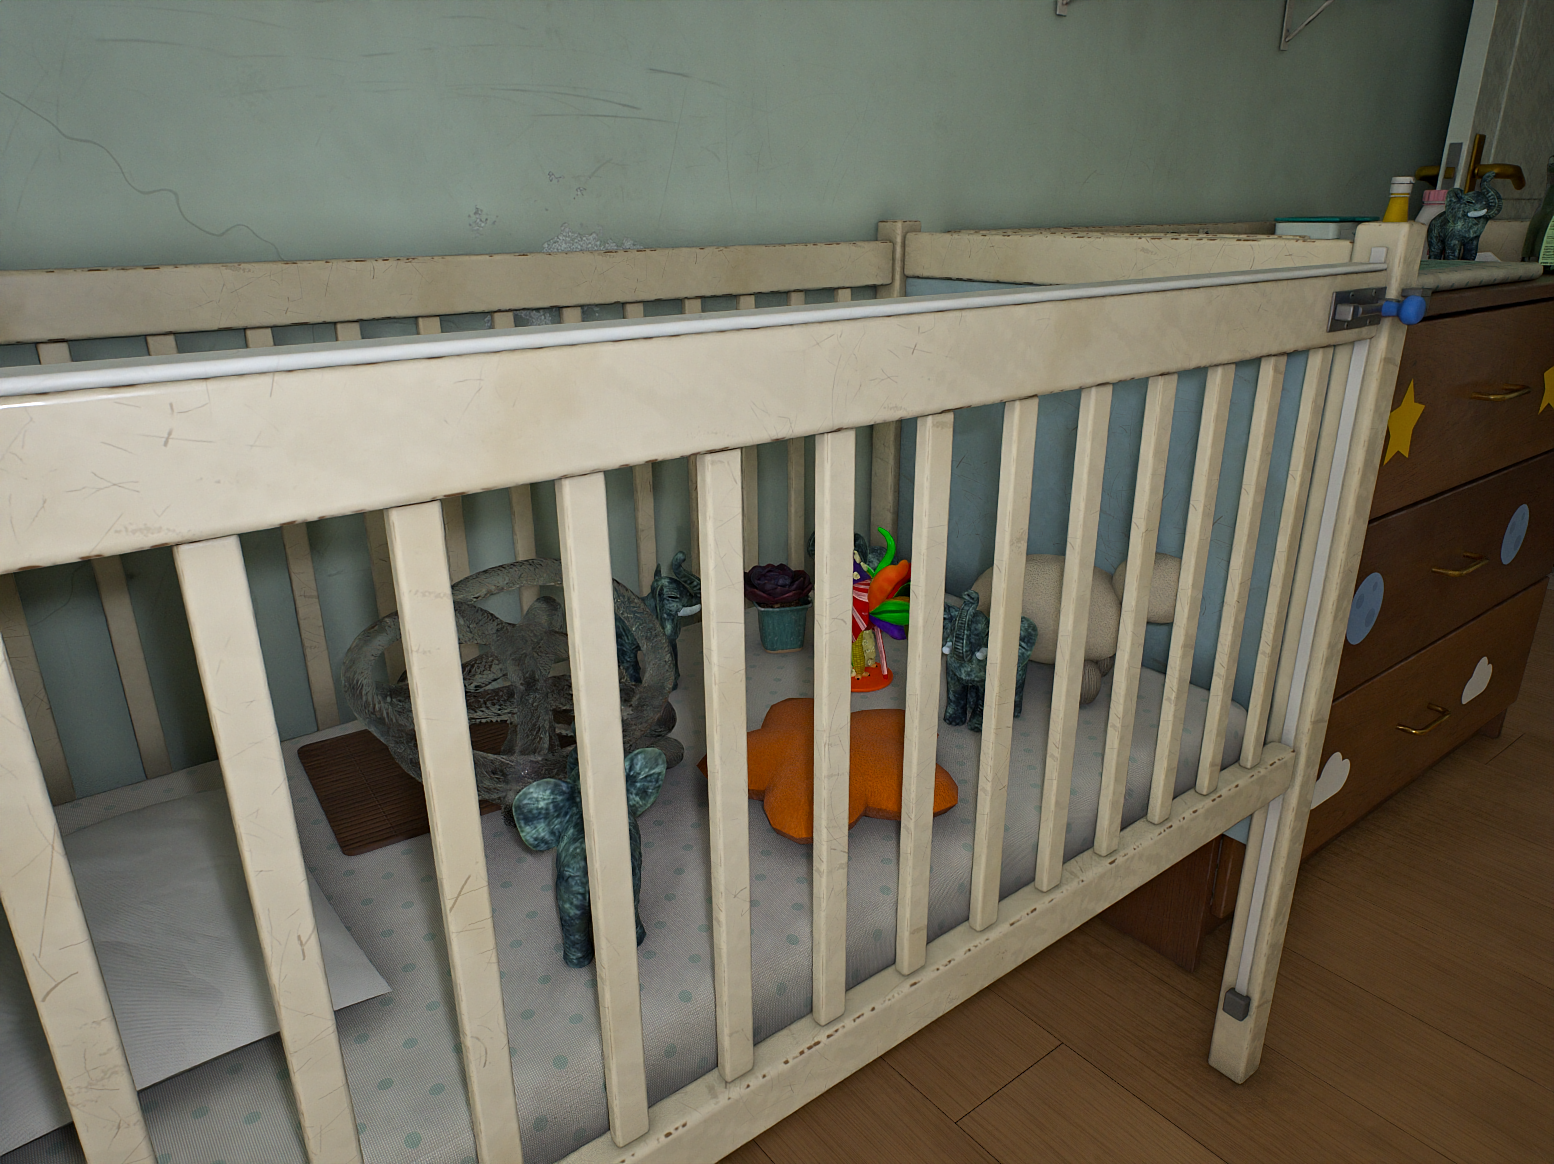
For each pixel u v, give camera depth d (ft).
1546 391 5.106
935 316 1.846
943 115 4.534
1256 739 3.244
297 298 3.030
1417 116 7.166
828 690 1.977
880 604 3.475
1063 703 2.504
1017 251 3.923
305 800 2.936
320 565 3.415
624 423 1.514
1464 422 4.560
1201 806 3.089
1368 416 3.033
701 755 3.158
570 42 3.451
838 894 2.166
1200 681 3.725
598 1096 2.055
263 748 1.346
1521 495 5.308
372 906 2.485
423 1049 2.059
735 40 3.820
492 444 1.398
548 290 3.496
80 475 1.119
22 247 2.719
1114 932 4.770
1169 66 5.386
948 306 1.849
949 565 4.612
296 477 1.255
